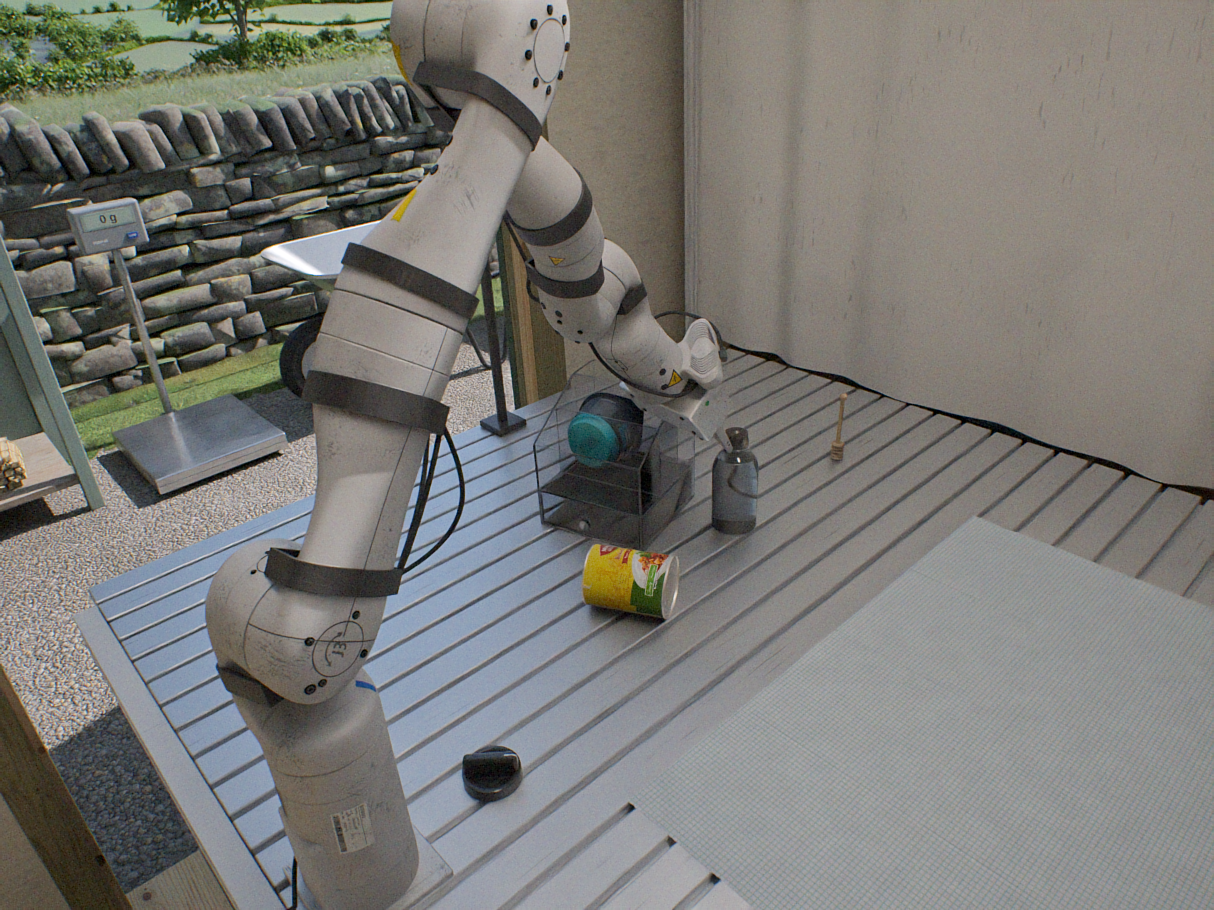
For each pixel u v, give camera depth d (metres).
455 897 0.717
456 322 0.565
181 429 3.053
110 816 1.681
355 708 0.627
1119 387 1.232
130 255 3.514
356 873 0.670
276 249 3.317
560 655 0.981
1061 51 1.131
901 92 1.303
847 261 1.502
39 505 2.791
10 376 2.876
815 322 1.589
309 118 3.860
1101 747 0.815
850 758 0.822
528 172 0.683
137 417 3.369
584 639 1.002
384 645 1.005
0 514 2.753
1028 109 1.186
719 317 1.778
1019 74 1.175
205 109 3.579
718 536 1.164
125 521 2.672
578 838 0.762
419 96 0.599
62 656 2.116
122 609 1.093
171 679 0.973
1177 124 1.061
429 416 0.566
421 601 1.084
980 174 1.264
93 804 1.709
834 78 1.383
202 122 3.540
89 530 2.636
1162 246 1.124
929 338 1.420
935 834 0.744
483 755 0.813
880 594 1.036
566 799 0.814
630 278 0.857
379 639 1.015
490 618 1.038
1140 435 1.229
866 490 1.262
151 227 3.554
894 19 1.273
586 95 1.542
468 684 0.941
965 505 1.197
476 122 0.533
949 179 1.296
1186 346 1.134
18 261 3.275
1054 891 0.690
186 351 3.749
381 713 0.650
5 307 2.787
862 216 1.447
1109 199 1.146
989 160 1.247
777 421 1.455
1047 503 1.211
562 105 1.514
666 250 1.821
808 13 1.368
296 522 1.256
